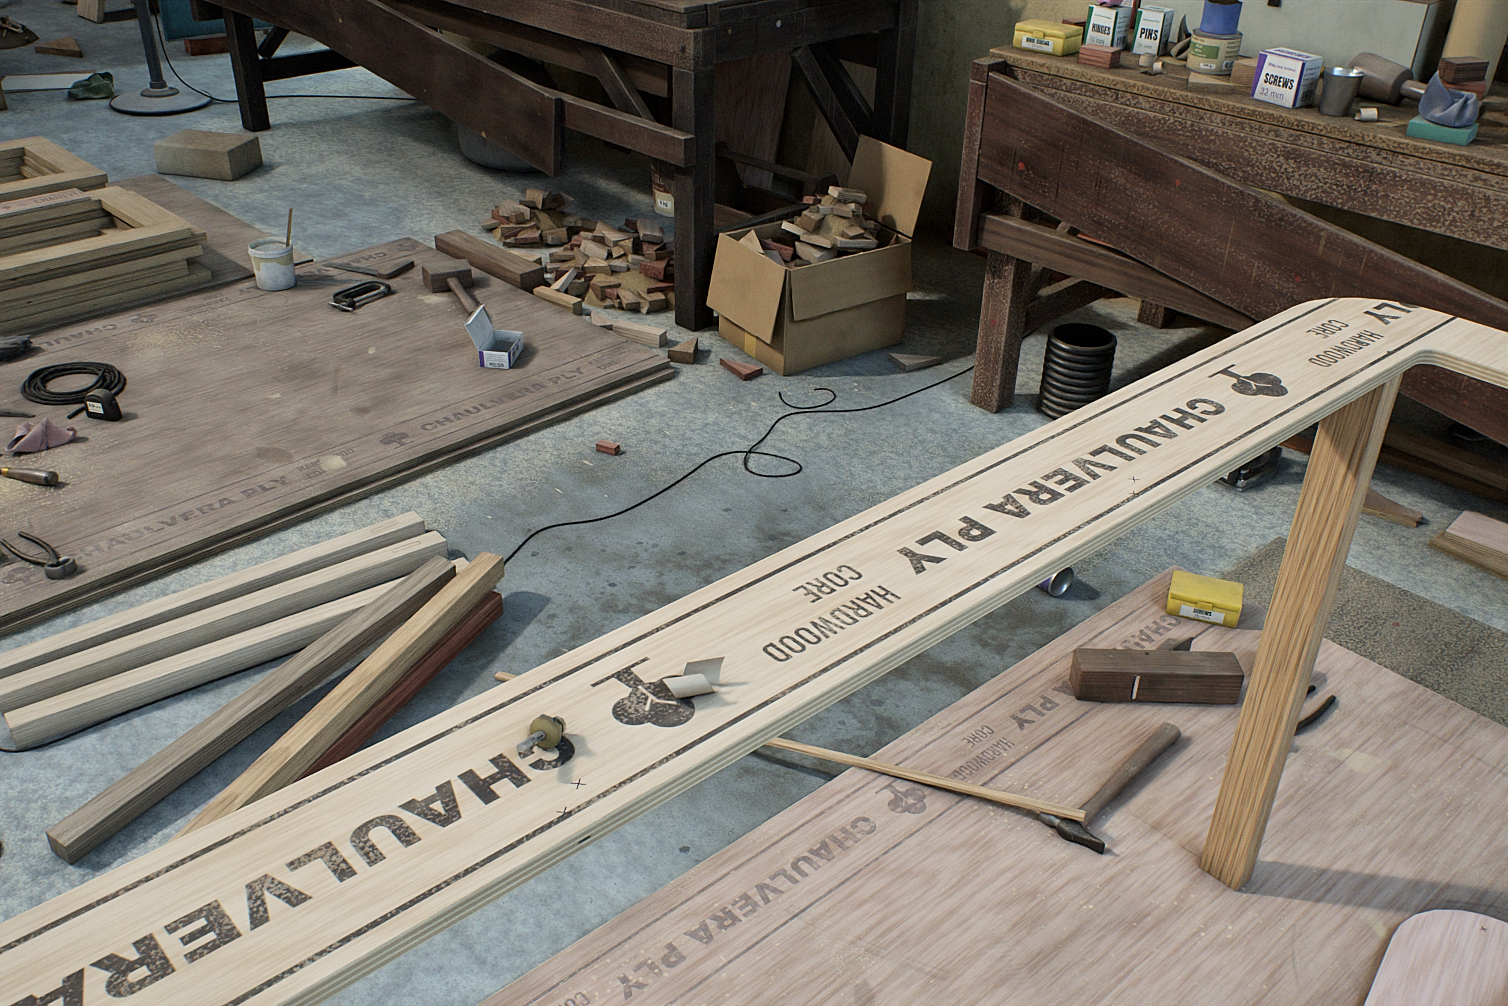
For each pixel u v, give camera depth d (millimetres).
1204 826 2000
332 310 3634
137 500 2774
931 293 3935
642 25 3367
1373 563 2747
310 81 5830
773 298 3332
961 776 2079
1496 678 2353
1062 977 1758
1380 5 2680
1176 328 3756
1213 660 2239
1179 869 1925
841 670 980
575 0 3520
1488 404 2371
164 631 2382
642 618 1030
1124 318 3808
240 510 2750
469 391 3238
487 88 3823
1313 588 1635
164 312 3594
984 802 2032
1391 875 1926
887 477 3002
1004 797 1998
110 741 2200
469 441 3049
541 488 2925
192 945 755
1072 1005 1721
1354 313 1581
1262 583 2589
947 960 1776
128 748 2187
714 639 1009
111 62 6016
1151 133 2722
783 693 956
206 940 758
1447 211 2372
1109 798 2023
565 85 5469
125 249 3591
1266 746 1767
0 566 2559
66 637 2361
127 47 6263
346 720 2161
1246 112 2563
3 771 2135
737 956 1773
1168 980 1758
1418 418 3313
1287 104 2552
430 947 1856
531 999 1708
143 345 3415
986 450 3121
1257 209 2547
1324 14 2762
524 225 4188
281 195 4540
